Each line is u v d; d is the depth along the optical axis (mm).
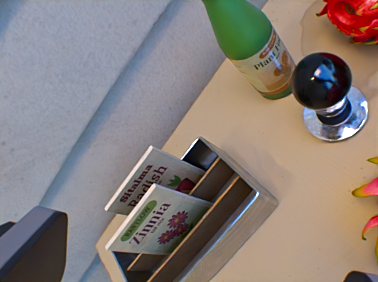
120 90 368
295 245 267
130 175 267
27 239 51
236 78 380
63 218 64
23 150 327
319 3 336
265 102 340
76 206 420
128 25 323
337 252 242
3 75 277
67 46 298
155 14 333
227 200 291
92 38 309
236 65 285
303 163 288
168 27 359
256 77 291
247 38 246
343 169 262
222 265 299
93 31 305
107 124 382
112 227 434
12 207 354
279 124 319
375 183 198
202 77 429
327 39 314
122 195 273
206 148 330
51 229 58
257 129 335
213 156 346
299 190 282
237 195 297
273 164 309
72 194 406
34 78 295
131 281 314
